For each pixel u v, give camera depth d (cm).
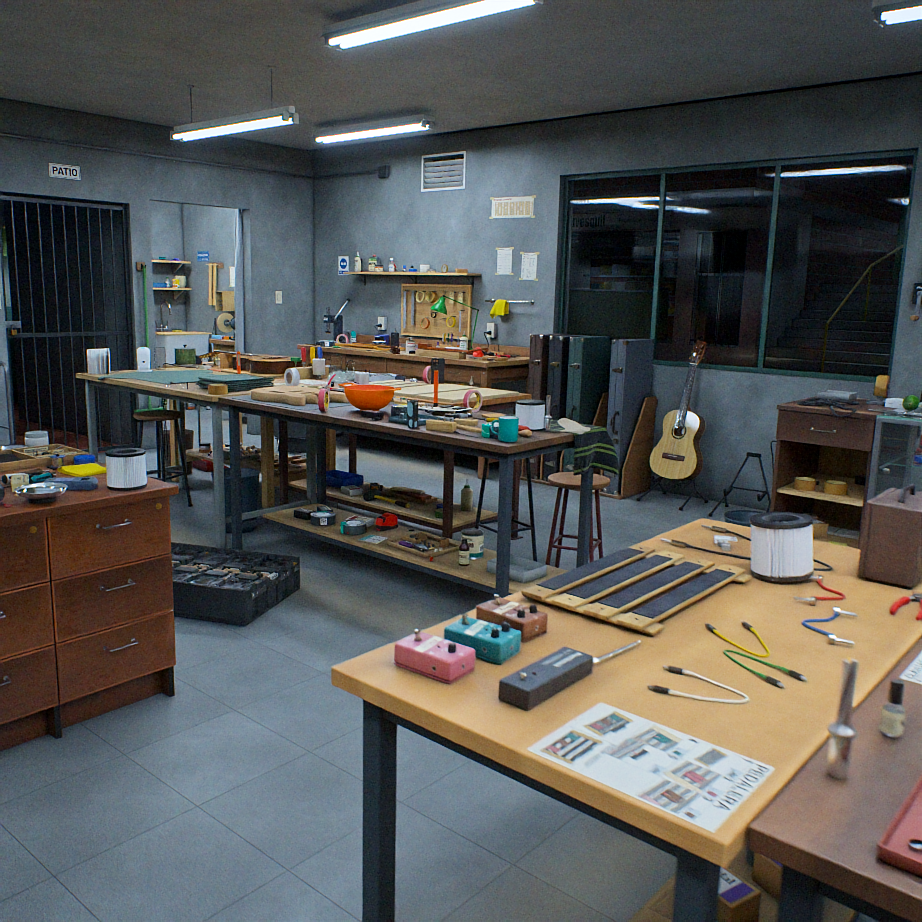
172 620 299.9
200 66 521.5
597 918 203.1
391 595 412.2
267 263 820.6
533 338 647.6
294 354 860.2
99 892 207.6
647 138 613.5
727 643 148.6
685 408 601.9
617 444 612.3
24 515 255.4
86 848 223.5
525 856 224.6
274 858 221.4
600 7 395.3
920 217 508.3
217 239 961.6
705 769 108.9
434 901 207.3
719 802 101.9
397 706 126.5
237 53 489.9
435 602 404.5
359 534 444.1
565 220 673.1
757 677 135.6
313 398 430.8
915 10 353.7
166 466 654.7
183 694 308.2
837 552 203.3
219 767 262.4
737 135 571.8
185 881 212.1
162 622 297.0
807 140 543.7
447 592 418.2
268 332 832.9
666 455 606.5
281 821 236.8
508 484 338.5
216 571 394.1
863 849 93.9
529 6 396.3
